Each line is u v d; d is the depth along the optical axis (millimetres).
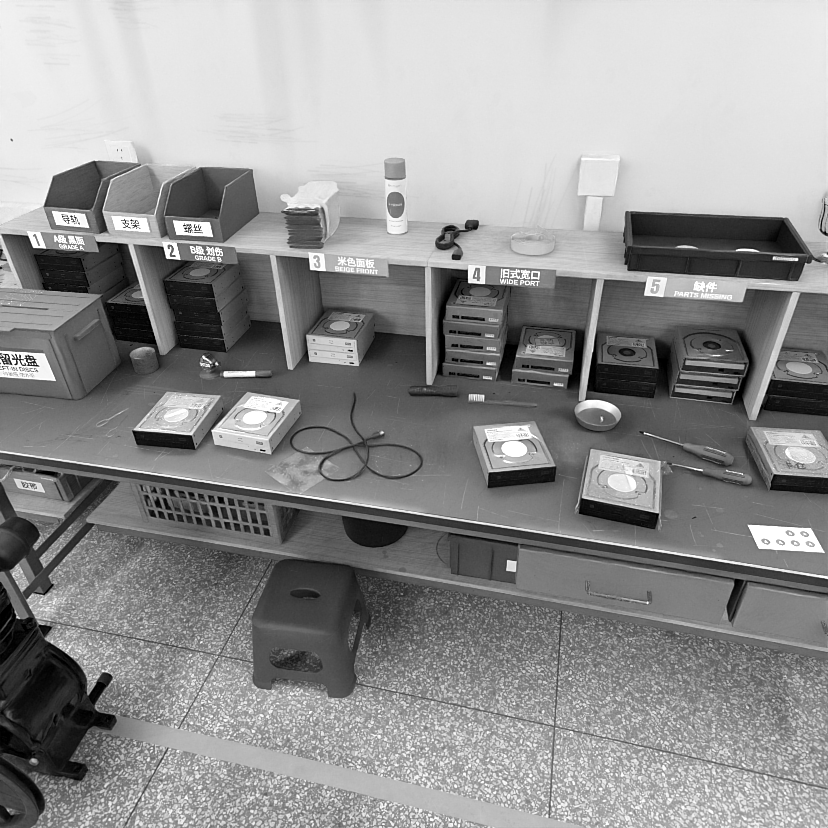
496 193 1731
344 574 1914
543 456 1406
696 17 1427
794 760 1707
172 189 1667
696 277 1414
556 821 1594
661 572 1281
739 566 1209
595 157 1594
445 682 1897
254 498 1458
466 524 1314
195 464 1474
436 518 1324
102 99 1845
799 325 1673
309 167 1812
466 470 1436
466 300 1661
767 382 1504
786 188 1570
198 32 1684
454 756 1725
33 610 2147
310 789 1666
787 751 1725
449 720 1804
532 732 1773
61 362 1635
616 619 1896
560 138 1621
